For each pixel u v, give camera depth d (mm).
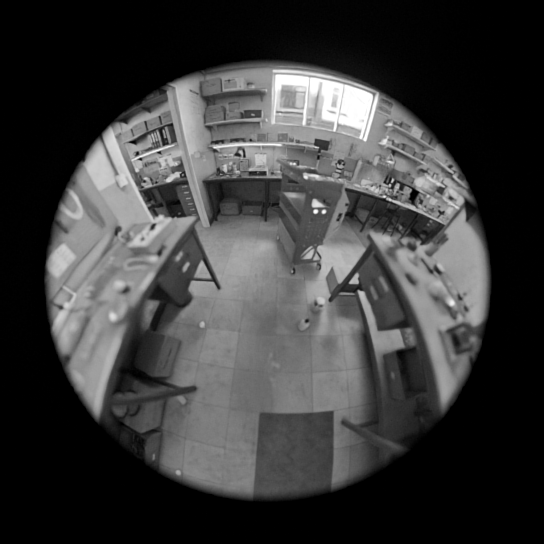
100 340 299
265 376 949
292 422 730
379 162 1531
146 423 506
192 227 759
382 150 1434
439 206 1770
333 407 782
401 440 393
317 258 1584
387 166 1579
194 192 1668
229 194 2484
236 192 2449
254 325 1210
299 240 1256
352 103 3761
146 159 1679
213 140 1618
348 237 2127
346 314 1277
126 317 361
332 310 1307
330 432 661
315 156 1741
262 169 1696
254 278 1536
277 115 2780
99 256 556
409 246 635
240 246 1876
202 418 717
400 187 1644
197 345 1070
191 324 1184
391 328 578
